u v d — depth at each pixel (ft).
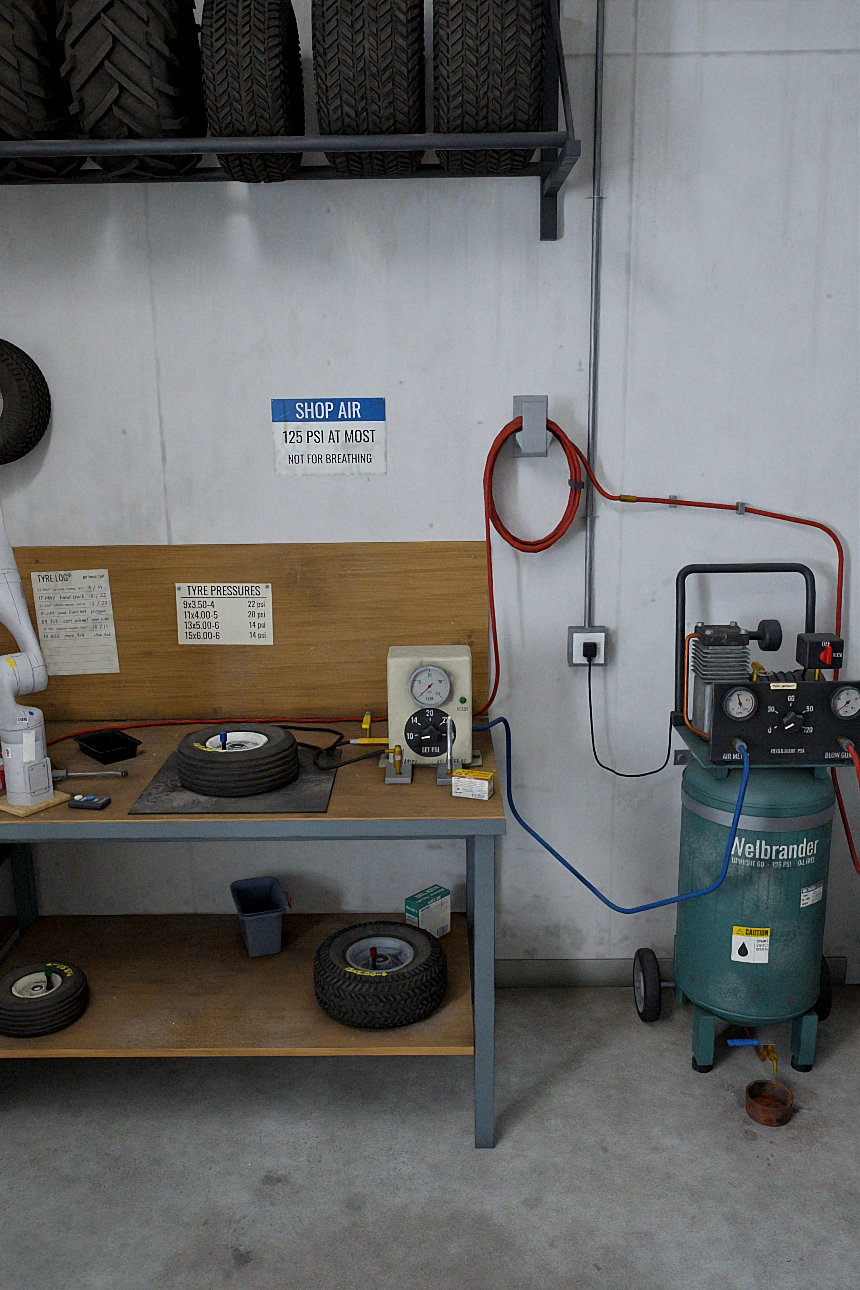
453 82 7.092
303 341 9.011
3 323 9.000
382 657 9.561
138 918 9.991
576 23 8.434
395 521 9.355
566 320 8.952
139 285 8.919
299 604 9.456
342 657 9.565
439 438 9.186
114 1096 8.830
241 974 8.999
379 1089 8.872
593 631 9.403
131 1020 8.357
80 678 9.632
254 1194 7.725
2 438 8.768
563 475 9.249
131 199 8.765
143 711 9.698
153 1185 7.827
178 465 9.260
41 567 9.401
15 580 7.587
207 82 7.172
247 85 7.137
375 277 8.887
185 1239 7.322
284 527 9.376
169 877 10.156
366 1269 7.050
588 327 8.964
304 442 9.197
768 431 9.147
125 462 9.258
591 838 10.024
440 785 7.995
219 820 7.416
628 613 9.525
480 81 7.071
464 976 8.920
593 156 8.657
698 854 8.689
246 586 9.420
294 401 9.118
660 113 8.579
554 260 8.844
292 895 10.187
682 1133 8.296
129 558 9.376
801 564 9.108
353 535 9.386
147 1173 7.949
